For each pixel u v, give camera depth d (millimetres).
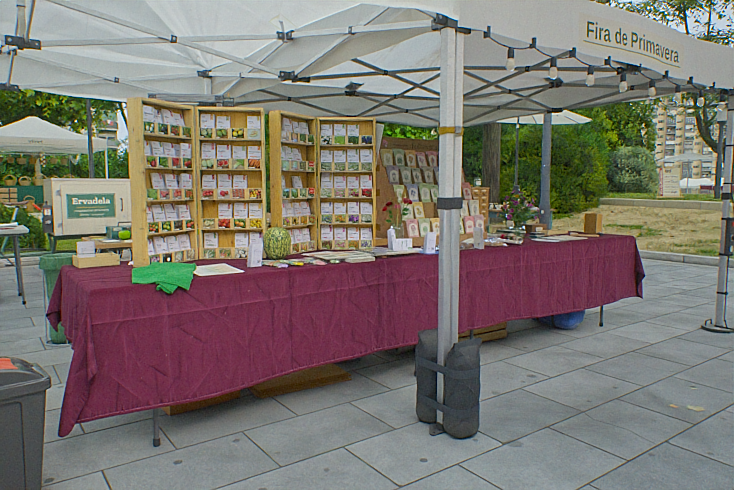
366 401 2915
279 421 2671
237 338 2472
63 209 6496
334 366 3347
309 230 3446
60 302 2801
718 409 2809
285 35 3550
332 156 3460
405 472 2192
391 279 2981
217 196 2984
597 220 4581
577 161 13295
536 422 2655
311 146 3385
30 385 1943
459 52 2463
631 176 18360
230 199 2995
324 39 3312
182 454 2339
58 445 2421
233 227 3011
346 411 2785
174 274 2325
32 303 5345
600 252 4183
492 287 3473
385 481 2126
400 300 3022
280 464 2255
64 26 3879
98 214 6721
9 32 3823
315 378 3138
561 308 3903
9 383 1918
